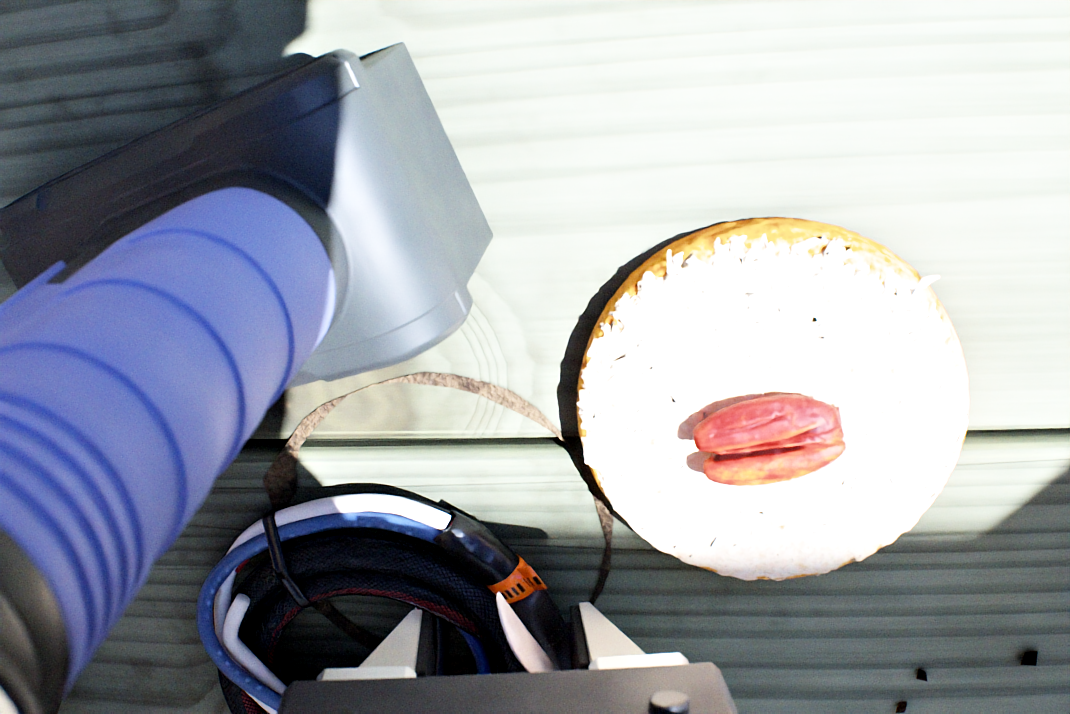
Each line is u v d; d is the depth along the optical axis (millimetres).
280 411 264
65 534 117
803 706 277
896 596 261
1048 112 216
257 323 166
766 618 268
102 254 173
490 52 227
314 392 261
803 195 229
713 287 227
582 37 223
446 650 273
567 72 226
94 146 245
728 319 228
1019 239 226
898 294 223
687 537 248
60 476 120
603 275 241
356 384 259
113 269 158
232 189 189
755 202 231
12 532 111
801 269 223
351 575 264
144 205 209
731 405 230
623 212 236
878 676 270
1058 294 229
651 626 273
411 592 263
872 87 219
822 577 262
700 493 243
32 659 108
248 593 270
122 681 304
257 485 273
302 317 180
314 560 263
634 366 235
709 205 233
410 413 260
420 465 265
